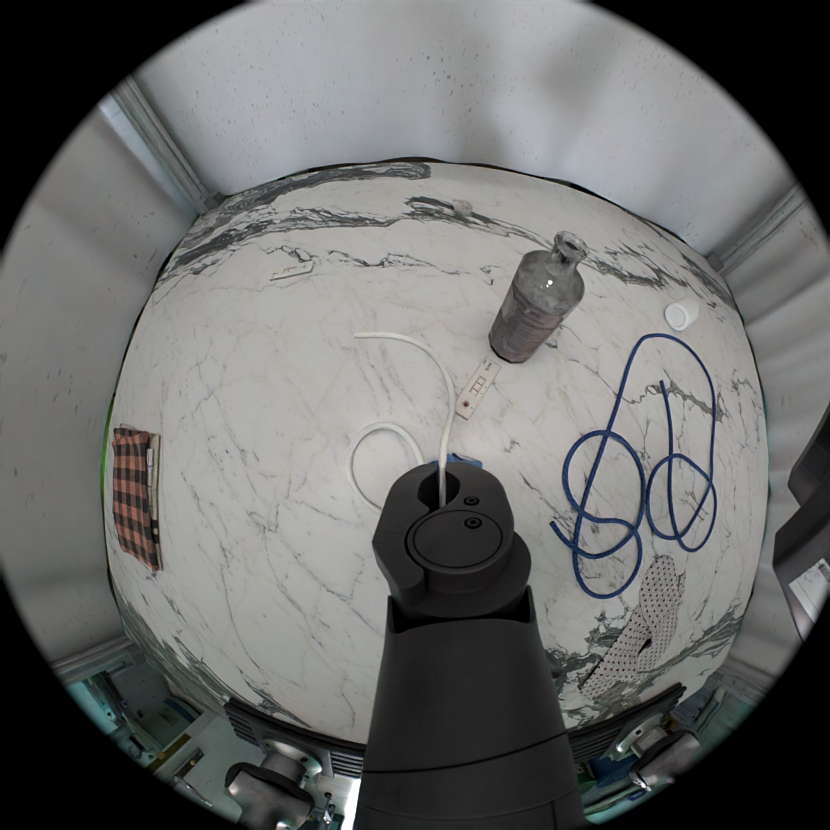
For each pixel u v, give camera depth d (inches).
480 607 2.92
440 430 10.05
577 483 9.41
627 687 6.24
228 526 9.39
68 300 5.12
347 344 10.92
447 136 11.94
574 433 9.84
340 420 10.25
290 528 9.39
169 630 7.69
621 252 12.11
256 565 9.02
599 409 10.00
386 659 2.48
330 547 9.22
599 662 7.19
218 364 11.07
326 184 14.08
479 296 11.25
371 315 11.18
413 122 11.27
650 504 8.95
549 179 19.34
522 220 12.51
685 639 6.43
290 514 9.51
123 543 8.56
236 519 9.46
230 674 7.33
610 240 12.34
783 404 7.03
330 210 13.16
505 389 10.30
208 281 12.53
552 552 8.87
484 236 12.14
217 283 12.38
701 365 10.22
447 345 10.76
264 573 8.94
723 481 8.67
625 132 6.81
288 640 8.19
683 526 8.47
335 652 8.11
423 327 10.96
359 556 9.13
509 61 4.71
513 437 9.90
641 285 11.51
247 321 11.50
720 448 9.14
